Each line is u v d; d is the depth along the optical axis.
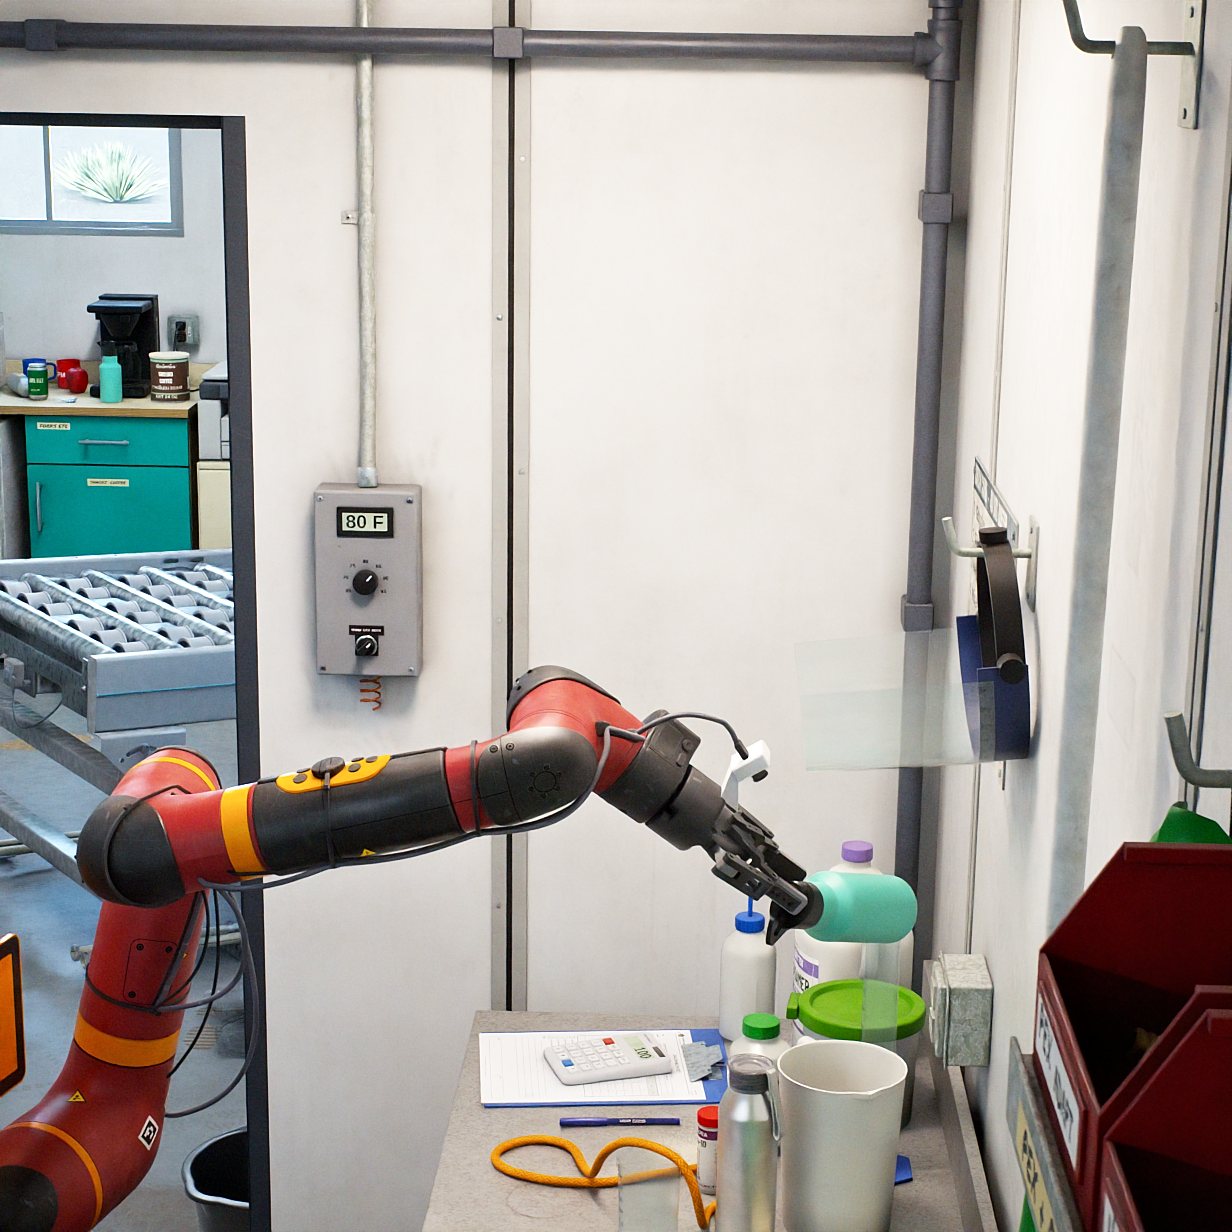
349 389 3.293
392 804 2.211
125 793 2.305
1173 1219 0.837
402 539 3.280
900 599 3.342
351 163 3.219
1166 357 1.790
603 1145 2.929
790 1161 2.688
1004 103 2.828
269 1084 3.548
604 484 3.315
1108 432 1.766
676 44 3.109
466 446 3.307
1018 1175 2.494
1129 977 1.001
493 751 2.211
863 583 3.338
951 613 3.298
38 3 3.180
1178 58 1.770
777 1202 2.794
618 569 3.343
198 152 8.455
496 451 3.305
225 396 8.127
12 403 8.188
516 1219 2.744
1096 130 2.142
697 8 3.157
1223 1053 0.822
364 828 2.216
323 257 3.250
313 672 3.392
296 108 3.203
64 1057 5.212
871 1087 2.759
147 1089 2.509
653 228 3.228
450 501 3.327
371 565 3.291
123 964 2.457
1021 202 2.651
